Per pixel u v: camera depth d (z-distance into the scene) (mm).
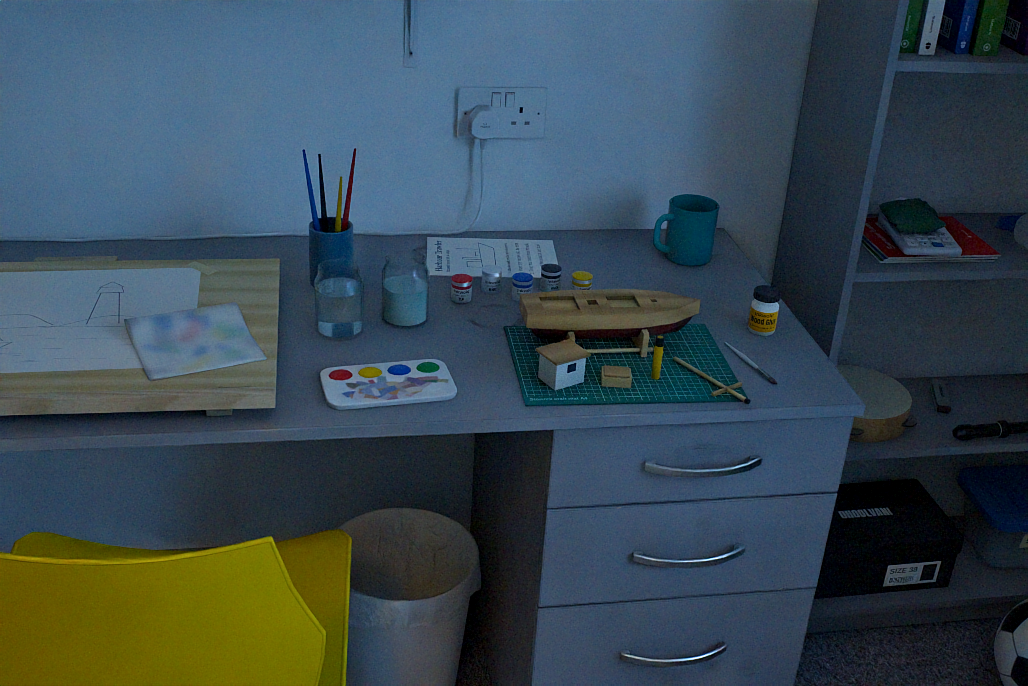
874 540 2266
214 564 1197
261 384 1518
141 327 1599
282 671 1313
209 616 1238
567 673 1793
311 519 2326
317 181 2012
